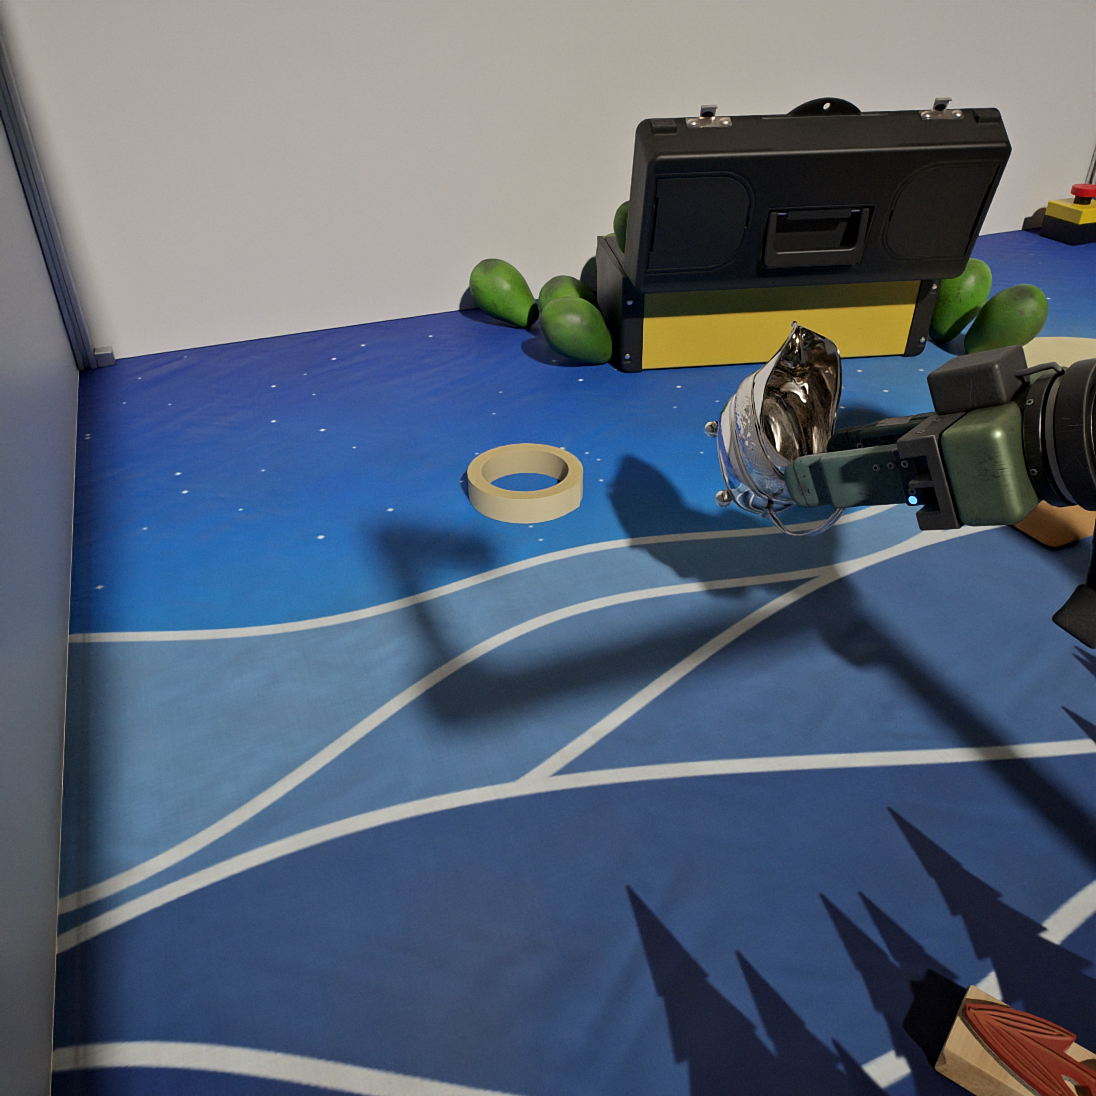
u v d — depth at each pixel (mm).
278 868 492
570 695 602
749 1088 396
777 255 920
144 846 505
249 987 437
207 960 448
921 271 964
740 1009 425
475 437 913
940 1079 398
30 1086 375
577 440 905
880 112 879
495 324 1178
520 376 1038
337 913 469
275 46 992
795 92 1246
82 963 448
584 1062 406
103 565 733
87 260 1028
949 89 1334
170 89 976
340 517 790
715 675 617
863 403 969
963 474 430
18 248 836
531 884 482
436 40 1048
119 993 435
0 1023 358
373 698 601
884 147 861
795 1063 405
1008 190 1469
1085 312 1191
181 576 719
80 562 737
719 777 542
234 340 1133
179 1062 408
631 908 470
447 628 661
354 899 476
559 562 729
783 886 480
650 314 1008
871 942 453
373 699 601
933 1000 428
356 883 484
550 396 992
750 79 1213
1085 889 476
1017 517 423
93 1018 425
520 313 1141
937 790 532
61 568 690
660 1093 395
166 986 437
